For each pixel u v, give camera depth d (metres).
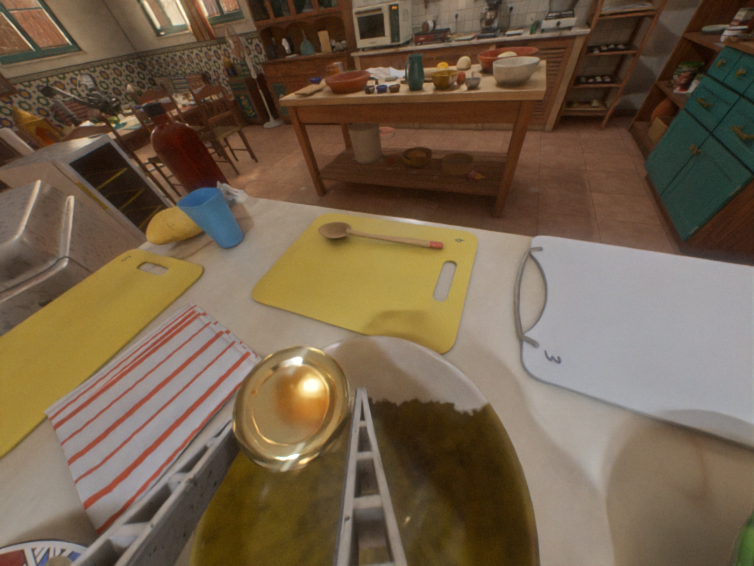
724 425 0.208
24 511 0.231
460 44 2.626
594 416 0.230
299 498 0.191
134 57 4.925
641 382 0.237
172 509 0.065
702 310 0.277
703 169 1.433
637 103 2.867
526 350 0.271
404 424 0.222
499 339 0.292
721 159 1.322
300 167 3.072
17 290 0.588
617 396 0.232
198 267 0.441
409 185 2.058
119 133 2.238
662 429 0.218
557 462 0.212
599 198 1.973
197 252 0.480
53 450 0.265
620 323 0.279
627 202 1.901
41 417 0.287
